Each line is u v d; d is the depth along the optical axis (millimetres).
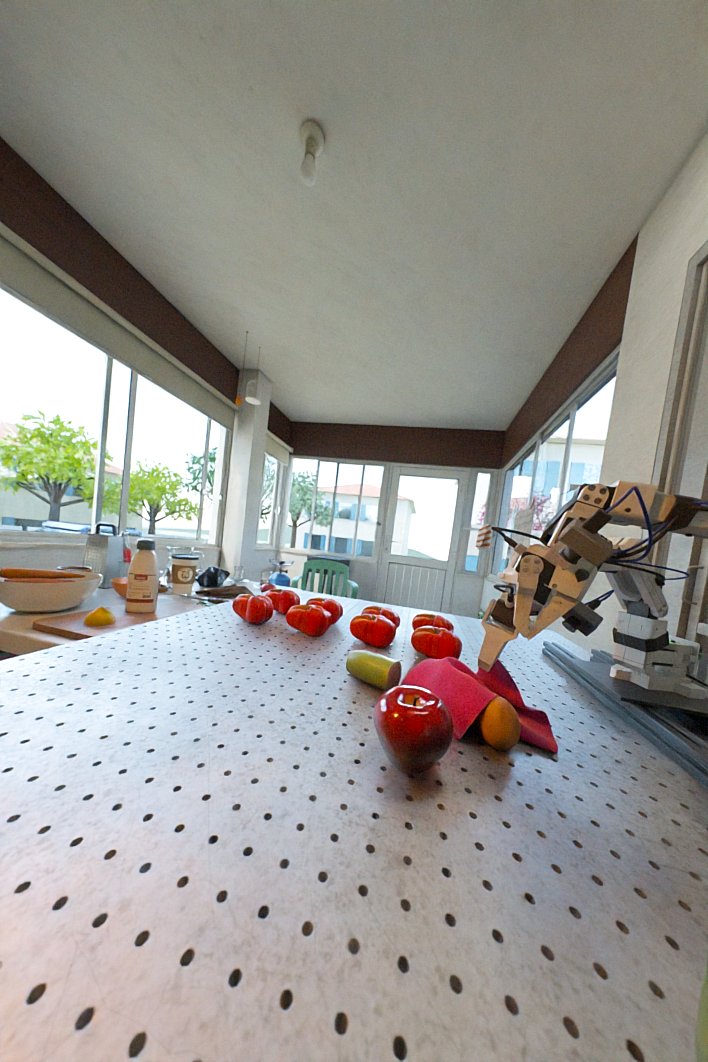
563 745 345
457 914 169
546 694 477
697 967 159
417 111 979
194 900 161
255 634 585
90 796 214
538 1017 134
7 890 155
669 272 1022
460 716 327
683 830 247
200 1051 115
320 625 597
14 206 1249
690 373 909
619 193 1123
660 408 978
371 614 638
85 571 921
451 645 536
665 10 753
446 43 842
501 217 1250
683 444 958
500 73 882
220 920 154
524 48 834
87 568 962
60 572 822
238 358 2530
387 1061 118
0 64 991
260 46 888
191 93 1003
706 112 906
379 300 1750
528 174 1102
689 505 248
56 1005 121
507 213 1233
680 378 926
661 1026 136
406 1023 128
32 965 131
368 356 2283
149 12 852
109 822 196
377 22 822
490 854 206
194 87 988
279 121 1044
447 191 1184
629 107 915
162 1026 120
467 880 188
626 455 1122
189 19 856
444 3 781
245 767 255
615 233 1256
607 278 1451
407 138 1046
